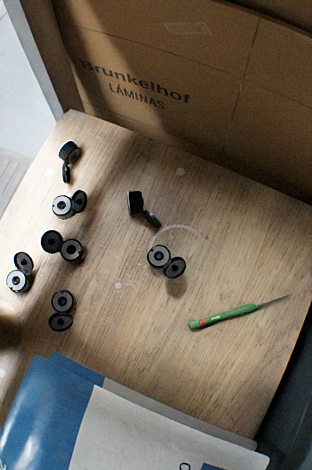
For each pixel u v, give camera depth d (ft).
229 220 1.874
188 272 1.809
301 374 1.998
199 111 1.917
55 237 1.759
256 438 2.148
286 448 1.669
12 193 2.660
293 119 1.596
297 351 2.242
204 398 1.662
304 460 1.419
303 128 1.626
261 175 2.356
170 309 1.766
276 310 1.764
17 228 1.860
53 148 1.971
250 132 1.894
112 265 1.816
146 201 1.897
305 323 2.335
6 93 2.899
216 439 1.301
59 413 1.260
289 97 1.455
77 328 1.741
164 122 2.229
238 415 1.640
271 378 1.683
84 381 1.356
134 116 2.324
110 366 1.698
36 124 2.817
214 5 1.127
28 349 1.712
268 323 1.749
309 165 1.933
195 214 1.881
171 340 1.730
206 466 1.223
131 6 1.294
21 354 1.705
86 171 1.937
